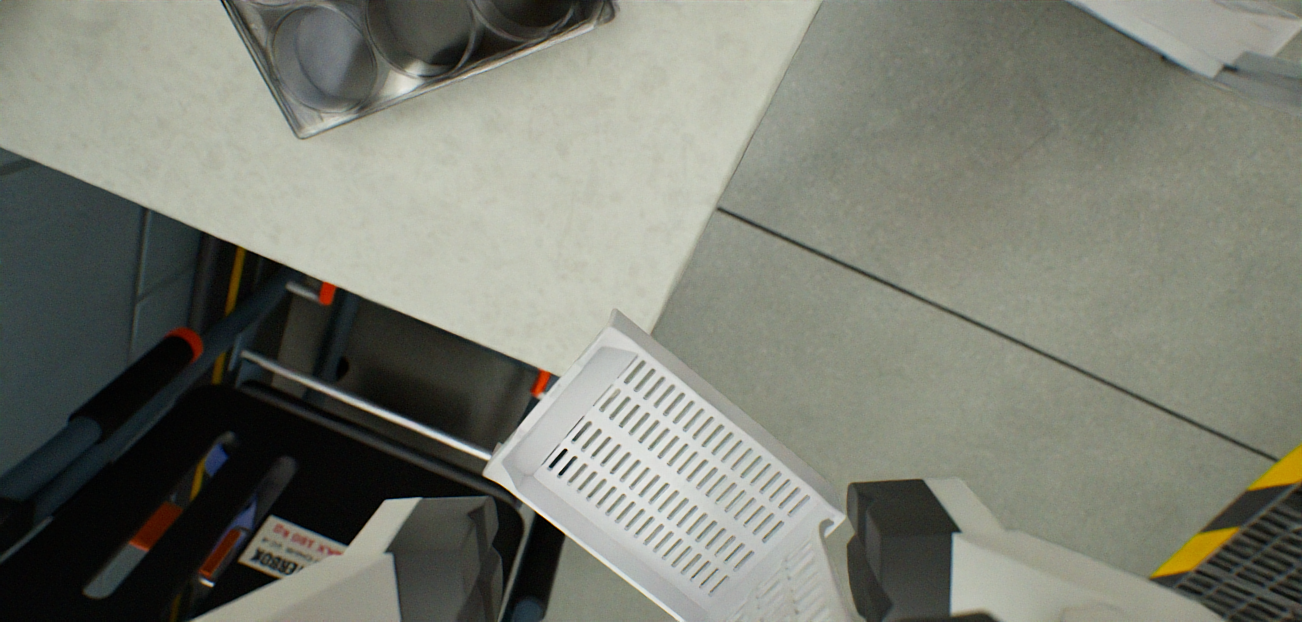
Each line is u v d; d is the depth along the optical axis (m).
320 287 1.321
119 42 0.293
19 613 0.512
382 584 0.091
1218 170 1.100
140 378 0.628
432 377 1.387
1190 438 1.306
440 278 0.328
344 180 0.312
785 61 0.276
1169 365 1.247
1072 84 1.066
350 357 1.382
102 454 0.610
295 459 0.704
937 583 0.091
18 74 0.303
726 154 0.293
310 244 0.326
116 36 0.292
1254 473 1.326
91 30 0.292
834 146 1.134
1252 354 1.225
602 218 0.309
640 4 0.271
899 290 1.229
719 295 1.261
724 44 0.275
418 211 0.315
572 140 0.295
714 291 1.259
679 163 0.296
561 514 0.112
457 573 0.093
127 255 0.767
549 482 0.115
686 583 0.119
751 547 0.117
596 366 0.107
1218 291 1.182
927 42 1.058
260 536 0.627
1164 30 0.888
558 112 0.291
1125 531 1.407
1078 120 1.087
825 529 0.102
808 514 0.114
